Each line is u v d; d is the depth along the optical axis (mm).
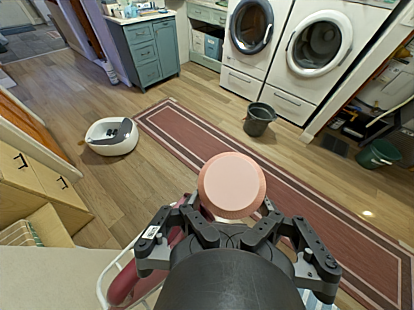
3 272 279
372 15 1001
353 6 1031
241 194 164
